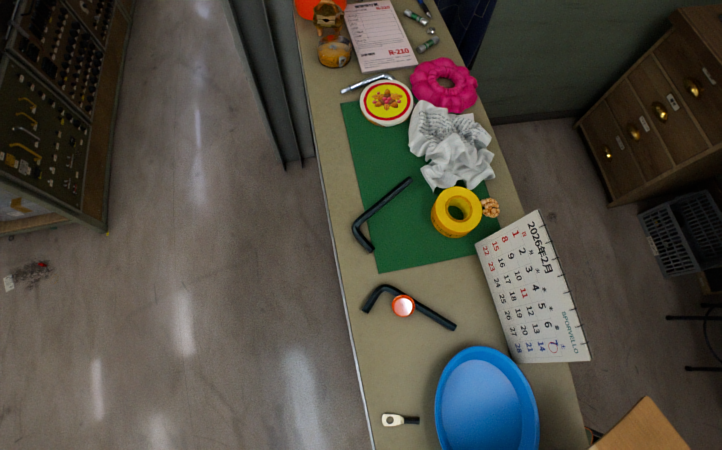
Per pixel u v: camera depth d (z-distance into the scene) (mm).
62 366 1219
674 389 1240
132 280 1358
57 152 1137
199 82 1710
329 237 1448
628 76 1249
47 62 1113
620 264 1432
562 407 419
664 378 1256
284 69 1021
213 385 1233
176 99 1672
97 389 1198
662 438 286
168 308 1326
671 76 1066
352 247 492
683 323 1338
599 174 1576
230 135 1602
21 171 953
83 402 1177
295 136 1348
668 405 1218
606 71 1341
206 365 1258
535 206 1519
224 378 1245
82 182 1273
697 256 1448
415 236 497
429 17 655
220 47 1797
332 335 1316
